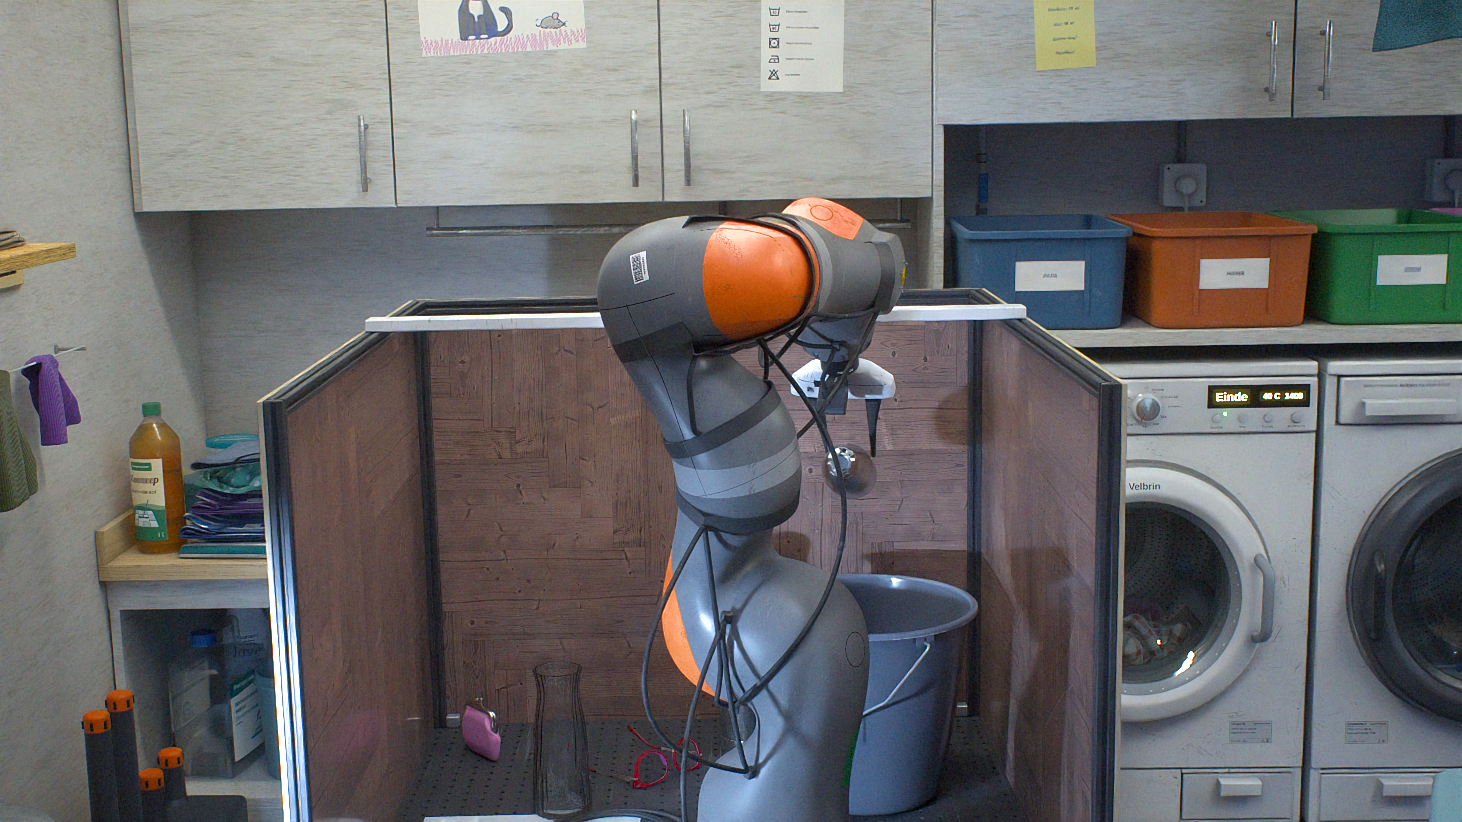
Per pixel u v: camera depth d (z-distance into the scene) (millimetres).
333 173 3217
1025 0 3098
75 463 2973
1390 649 3000
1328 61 3062
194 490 3362
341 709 2099
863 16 3148
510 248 3589
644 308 1775
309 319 3624
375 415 2348
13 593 2723
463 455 2716
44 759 2829
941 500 2737
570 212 3573
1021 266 2964
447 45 3172
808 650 1877
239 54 3183
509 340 2686
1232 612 3022
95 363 3068
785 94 3175
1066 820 2099
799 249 1770
